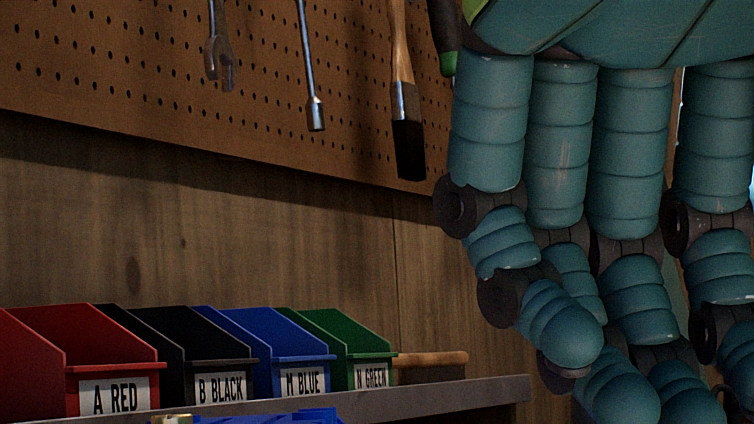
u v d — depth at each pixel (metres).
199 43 1.458
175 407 1.094
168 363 1.097
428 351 1.992
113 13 1.325
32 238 1.232
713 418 0.370
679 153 0.394
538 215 0.376
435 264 2.039
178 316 1.209
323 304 1.715
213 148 1.467
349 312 1.777
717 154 0.388
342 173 1.734
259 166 1.601
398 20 1.772
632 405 0.359
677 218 0.399
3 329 0.981
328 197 1.750
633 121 0.379
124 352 1.068
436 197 0.368
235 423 0.489
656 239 0.394
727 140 0.387
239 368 1.172
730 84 0.382
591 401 0.365
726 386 1.410
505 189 0.361
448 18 1.910
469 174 0.359
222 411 1.117
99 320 1.076
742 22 0.360
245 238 1.560
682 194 0.396
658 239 0.395
